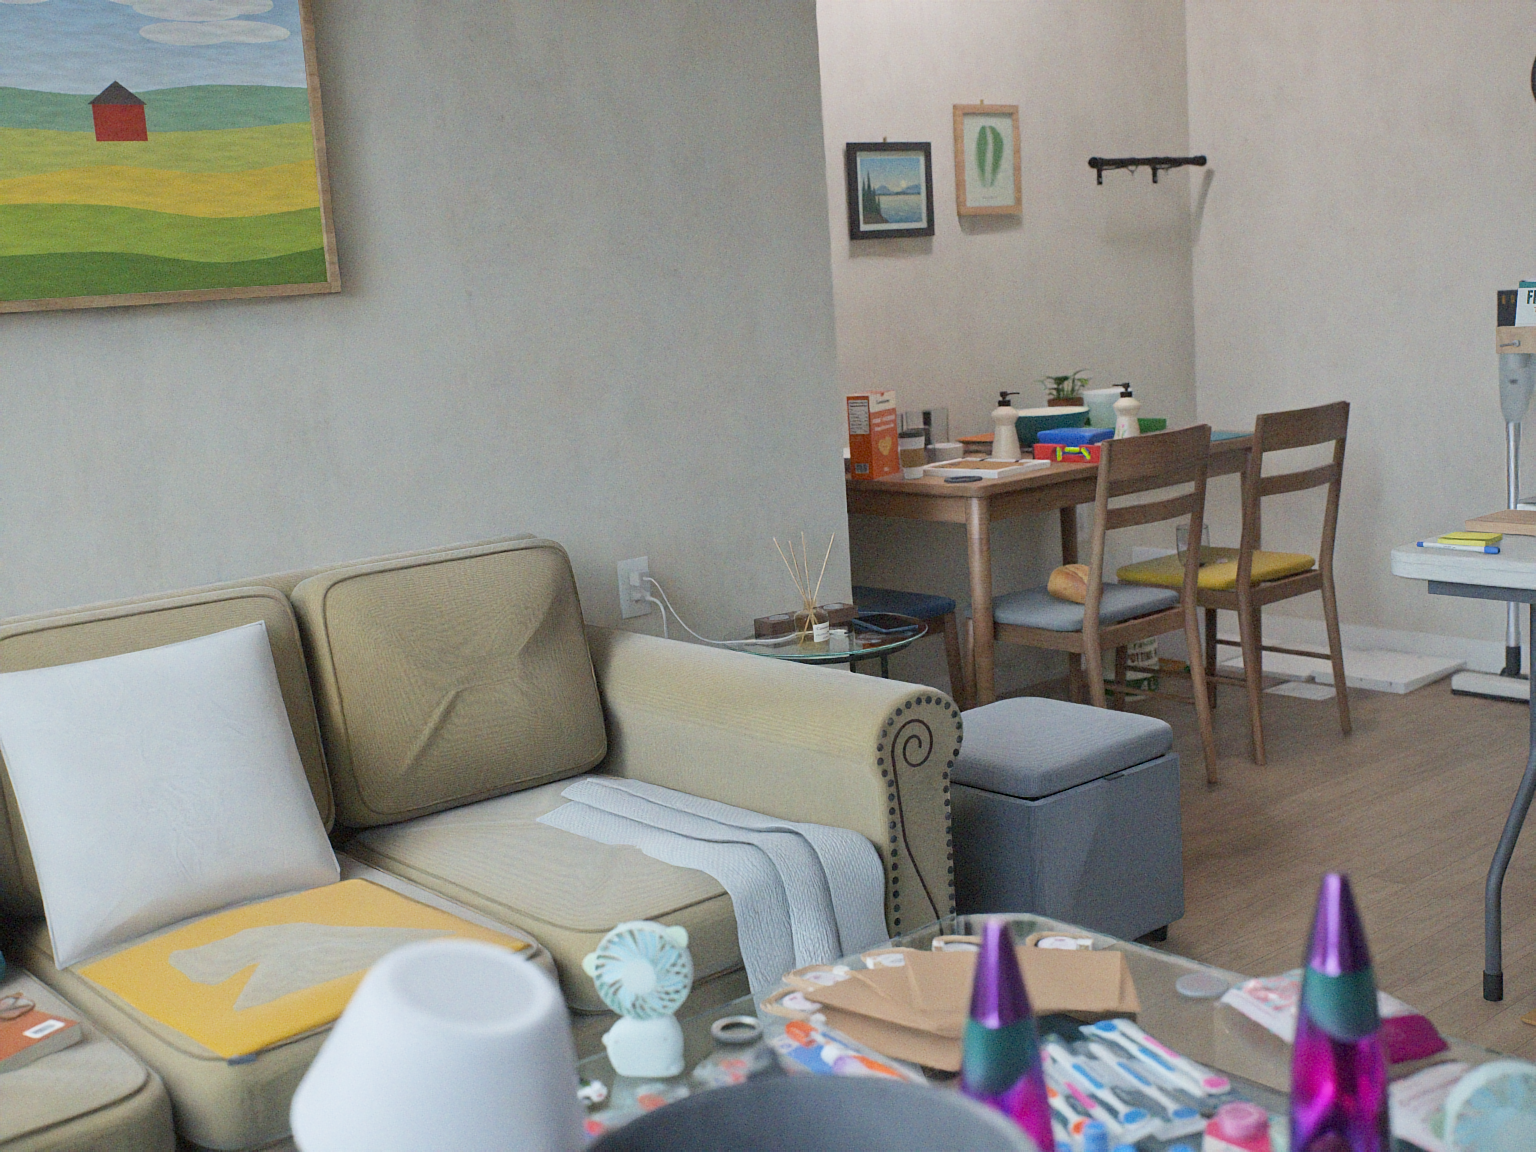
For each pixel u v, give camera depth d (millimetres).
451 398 3191
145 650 2516
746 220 3589
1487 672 5049
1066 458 4307
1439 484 5105
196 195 2840
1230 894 3468
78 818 2349
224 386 2920
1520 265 4825
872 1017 1948
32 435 2731
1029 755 3024
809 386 3732
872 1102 1213
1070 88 5197
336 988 2138
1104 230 5345
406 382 3131
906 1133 1204
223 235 2874
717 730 2845
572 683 2995
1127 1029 1868
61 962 2322
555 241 3304
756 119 3584
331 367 3038
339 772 2767
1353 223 5184
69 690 2404
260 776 2492
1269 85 5324
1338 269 5244
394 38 3063
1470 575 2755
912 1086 1200
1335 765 4271
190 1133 2020
